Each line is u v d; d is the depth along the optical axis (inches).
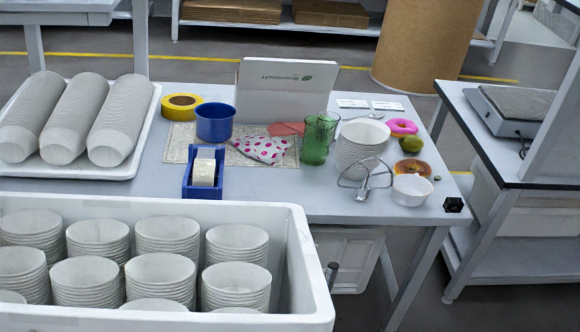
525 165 59.04
